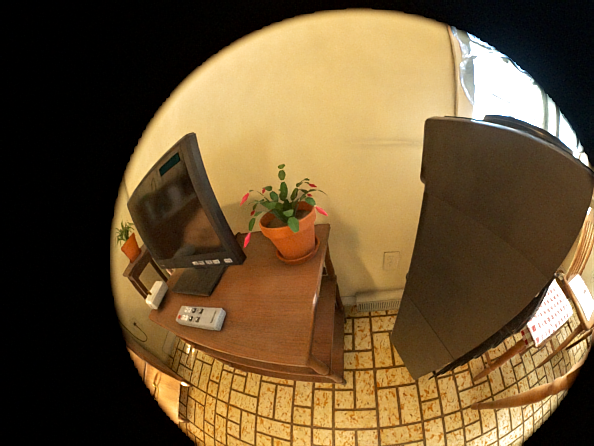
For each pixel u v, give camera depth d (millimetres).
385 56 228
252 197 510
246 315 266
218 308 252
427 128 210
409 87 298
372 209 577
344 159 454
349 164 465
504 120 114
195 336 215
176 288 295
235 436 340
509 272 165
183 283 310
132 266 290
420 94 310
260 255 401
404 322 560
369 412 542
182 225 219
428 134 214
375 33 162
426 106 335
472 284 236
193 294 293
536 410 252
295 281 329
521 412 312
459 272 260
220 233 245
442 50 179
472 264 228
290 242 321
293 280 332
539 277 121
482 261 207
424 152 241
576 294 339
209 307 274
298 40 161
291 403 563
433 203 271
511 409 364
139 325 352
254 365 375
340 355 636
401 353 691
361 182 508
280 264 370
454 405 504
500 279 181
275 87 273
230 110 285
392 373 679
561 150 52
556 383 112
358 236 657
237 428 385
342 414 537
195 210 204
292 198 350
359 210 578
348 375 684
